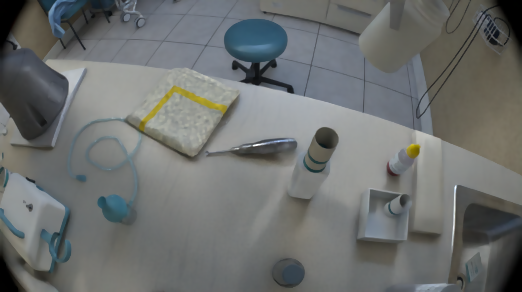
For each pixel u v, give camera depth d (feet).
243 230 1.435
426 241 1.380
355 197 1.526
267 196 1.527
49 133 1.645
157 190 1.525
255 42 4.107
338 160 1.635
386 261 1.340
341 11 6.096
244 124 1.740
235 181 1.565
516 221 1.437
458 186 1.535
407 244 1.380
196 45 6.305
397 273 1.300
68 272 1.220
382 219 1.448
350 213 1.482
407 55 0.554
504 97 2.325
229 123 1.742
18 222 1.014
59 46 6.491
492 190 1.521
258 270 1.334
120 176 1.556
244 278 1.311
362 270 1.323
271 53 4.097
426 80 5.375
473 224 1.802
